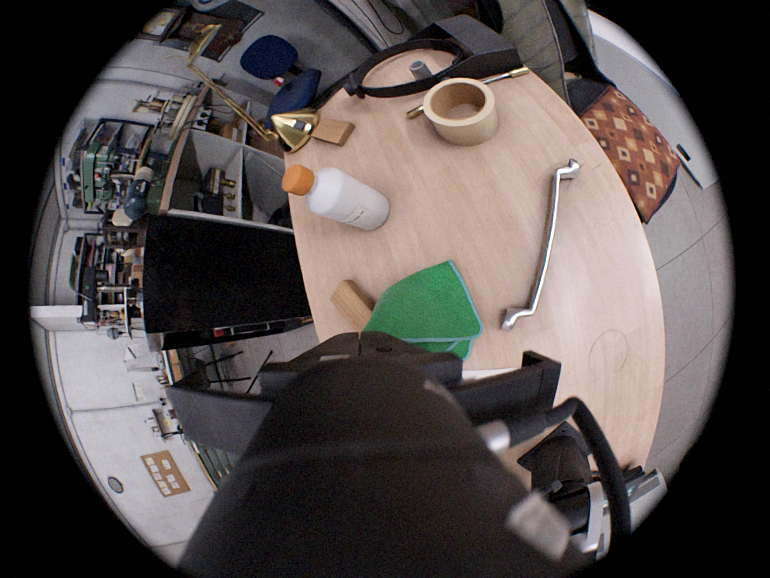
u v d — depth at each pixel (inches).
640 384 4.93
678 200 11.67
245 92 45.17
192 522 30.23
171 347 34.02
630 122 7.77
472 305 10.06
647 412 4.13
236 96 38.85
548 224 8.18
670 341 14.79
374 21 18.98
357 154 13.53
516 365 8.96
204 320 25.13
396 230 12.15
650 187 8.55
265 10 18.18
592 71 9.26
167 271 21.72
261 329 55.08
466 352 10.20
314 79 36.52
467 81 7.75
